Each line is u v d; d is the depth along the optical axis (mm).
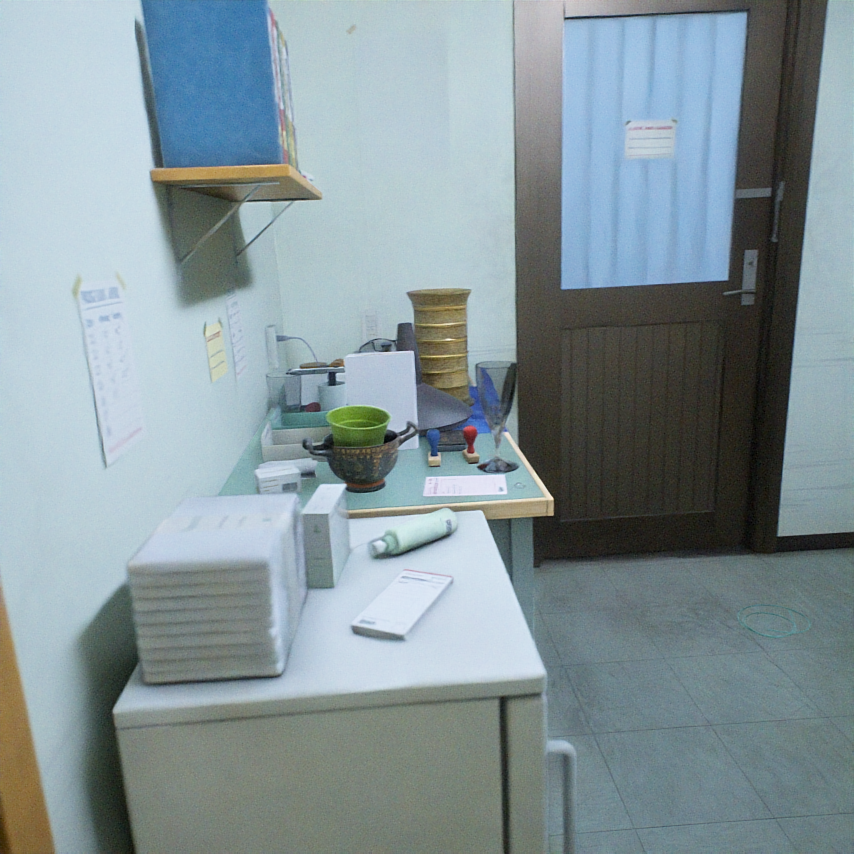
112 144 956
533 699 769
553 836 1556
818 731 1839
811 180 2474
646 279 2595
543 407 2675
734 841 1528
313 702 748
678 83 2436
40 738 676
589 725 1891
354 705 752
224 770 764
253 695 746
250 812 779
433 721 765
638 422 2728
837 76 2395
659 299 2600
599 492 2791
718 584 2592
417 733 768
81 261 831
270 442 1600
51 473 725
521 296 2498
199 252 1379
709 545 2863
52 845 667
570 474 2761
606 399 2697
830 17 2349
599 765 1751
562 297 2575
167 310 1148
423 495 1289
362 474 1287
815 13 2330
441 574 964
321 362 2449
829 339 2621
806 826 1559
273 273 2328
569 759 822
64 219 794
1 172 668
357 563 1034
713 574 2667
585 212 2522
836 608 2404
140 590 743
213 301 1467
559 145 2444
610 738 1841
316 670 782
